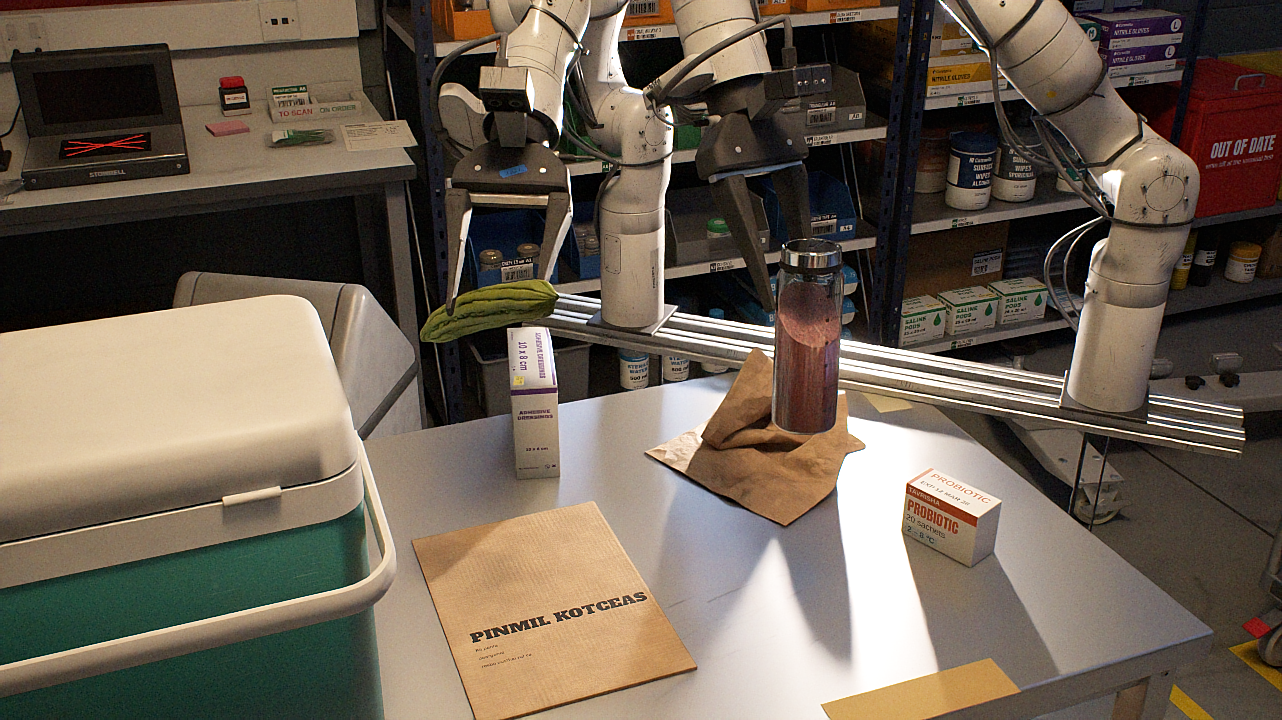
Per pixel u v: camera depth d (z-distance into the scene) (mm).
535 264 2846
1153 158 1331
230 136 2607
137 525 835
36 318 2839
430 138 2607
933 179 3386
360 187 2465
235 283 2024
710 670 1111
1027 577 1236
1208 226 3787
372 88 2992
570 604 1191
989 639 1150
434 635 1157
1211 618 2534
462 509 1350
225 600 888
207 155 2484
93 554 832
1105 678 1127
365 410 2031
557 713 1062
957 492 1261
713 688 1090
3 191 2249
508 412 3024
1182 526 2834
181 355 945
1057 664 1118
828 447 1388
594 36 1502
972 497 1252
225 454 838
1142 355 1440
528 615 1176
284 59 2865
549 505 1356
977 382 1555
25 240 2849
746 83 1054
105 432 837
